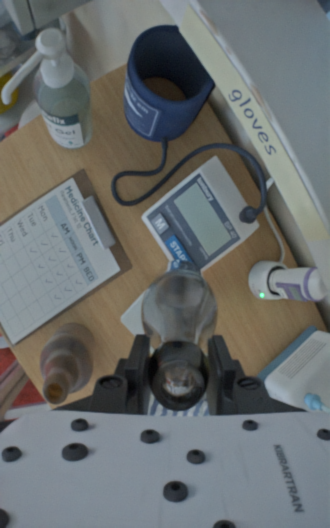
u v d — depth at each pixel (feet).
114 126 1.488
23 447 0.186
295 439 0.200
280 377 1.473
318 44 0.319
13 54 2.499
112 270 1.472
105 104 1.477
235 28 0.293
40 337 1.404
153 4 1.531
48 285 1.403
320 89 0.317
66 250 1.423
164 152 1.468
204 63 0.339
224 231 1.400
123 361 0.444
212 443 0.201
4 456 0.169
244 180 1.642
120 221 1.495
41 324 1.397
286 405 0.323
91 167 1.463
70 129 1.197
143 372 0.378
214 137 1.606
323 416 0.233
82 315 1.451
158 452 0.190
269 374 1.586
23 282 1.375
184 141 1.569
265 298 1.578
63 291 1.419
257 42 0.299
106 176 1.480
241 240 1.400
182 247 1.436
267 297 1.536
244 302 1.637
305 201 0.325
